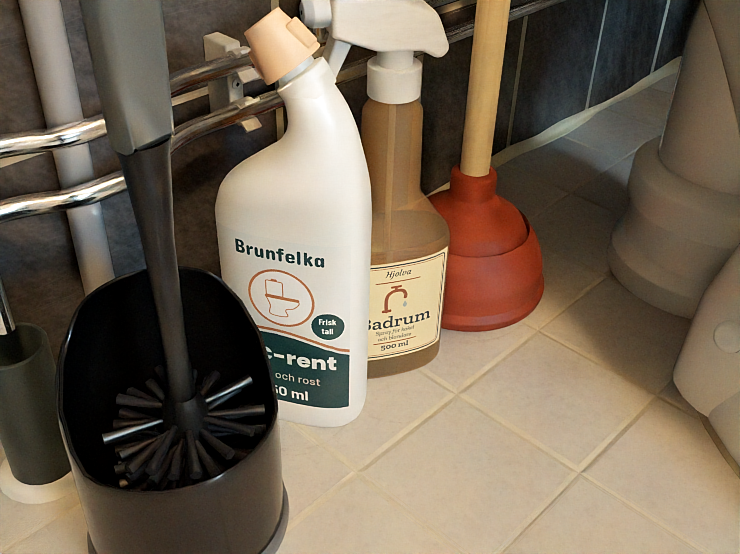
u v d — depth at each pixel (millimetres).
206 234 589
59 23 419
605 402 568
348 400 527
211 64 486
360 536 474
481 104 572
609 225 756
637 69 999
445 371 590
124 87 301
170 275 362
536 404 565
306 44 407
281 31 405
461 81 739
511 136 847
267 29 404
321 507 490
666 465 523
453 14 688
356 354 509
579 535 478
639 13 938
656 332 632
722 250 611
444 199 629
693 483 512
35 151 415
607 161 859
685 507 497
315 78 412
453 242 608
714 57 564
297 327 492
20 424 459
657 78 1043
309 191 431
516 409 561
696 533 481
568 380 585
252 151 587
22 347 474
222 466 415
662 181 623
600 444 536
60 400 381
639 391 578
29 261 492
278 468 445
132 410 431
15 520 477
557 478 513
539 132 886
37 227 486
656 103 984
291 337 498
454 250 609
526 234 637
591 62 905
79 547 463
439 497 498
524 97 831
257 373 454
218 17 516
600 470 518
